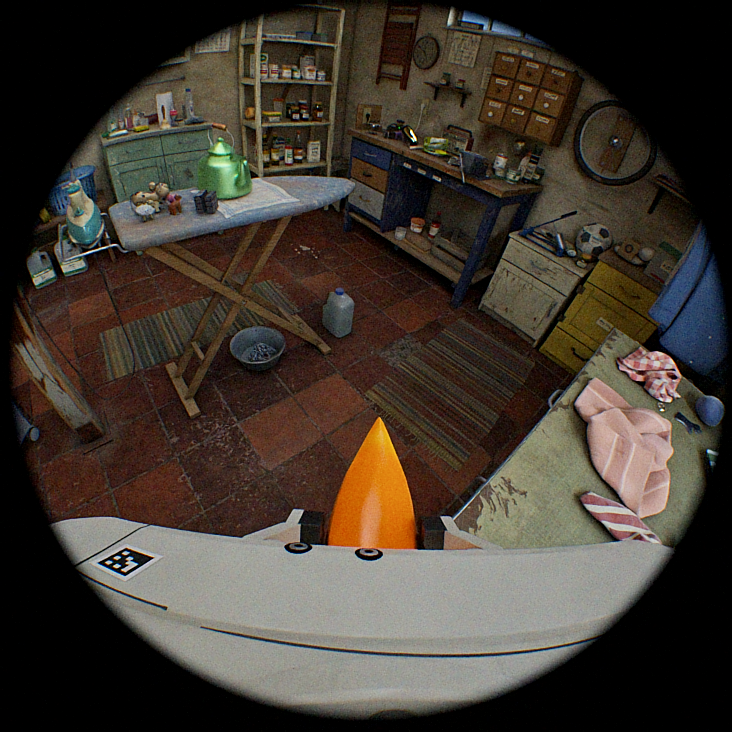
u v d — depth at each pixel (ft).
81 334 5.465
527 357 6.826
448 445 5.013
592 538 1.371
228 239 8.535
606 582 0.229
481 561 0.278
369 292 7.671
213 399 4.988
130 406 4.644
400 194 8.082
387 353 6.290
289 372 5.598
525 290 6.614
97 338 5.463
